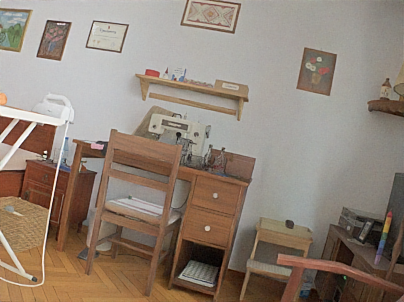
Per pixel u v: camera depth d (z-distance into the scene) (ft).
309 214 7.997
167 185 6.160
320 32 8.181
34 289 5.147
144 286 6.549
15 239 6.280
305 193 8.042
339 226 7.693
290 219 8.064
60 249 7.075
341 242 6.699
